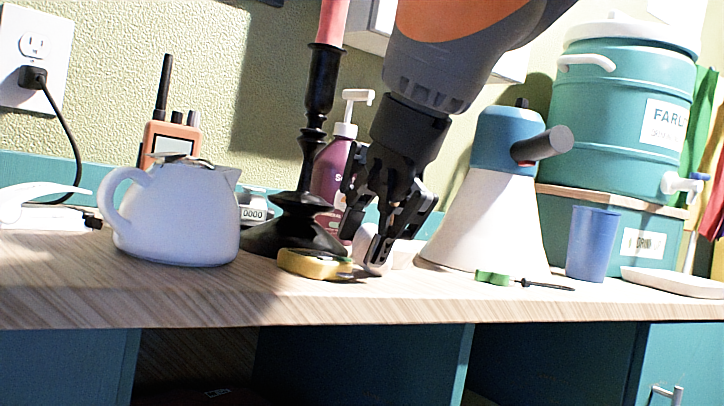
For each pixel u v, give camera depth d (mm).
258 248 704
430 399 744
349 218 706
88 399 451
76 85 848
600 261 1031
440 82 593
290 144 1063
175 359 965
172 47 919
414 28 586
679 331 1005
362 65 1130
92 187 860
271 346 1017
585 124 1218
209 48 953
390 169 649
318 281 611
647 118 1184
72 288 430
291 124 1059
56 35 820
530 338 1097
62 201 769
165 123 673
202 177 576
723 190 1681
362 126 1150
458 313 673
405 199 668
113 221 542
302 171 751
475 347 1186
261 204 827
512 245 893
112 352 456
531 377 1087
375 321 602
